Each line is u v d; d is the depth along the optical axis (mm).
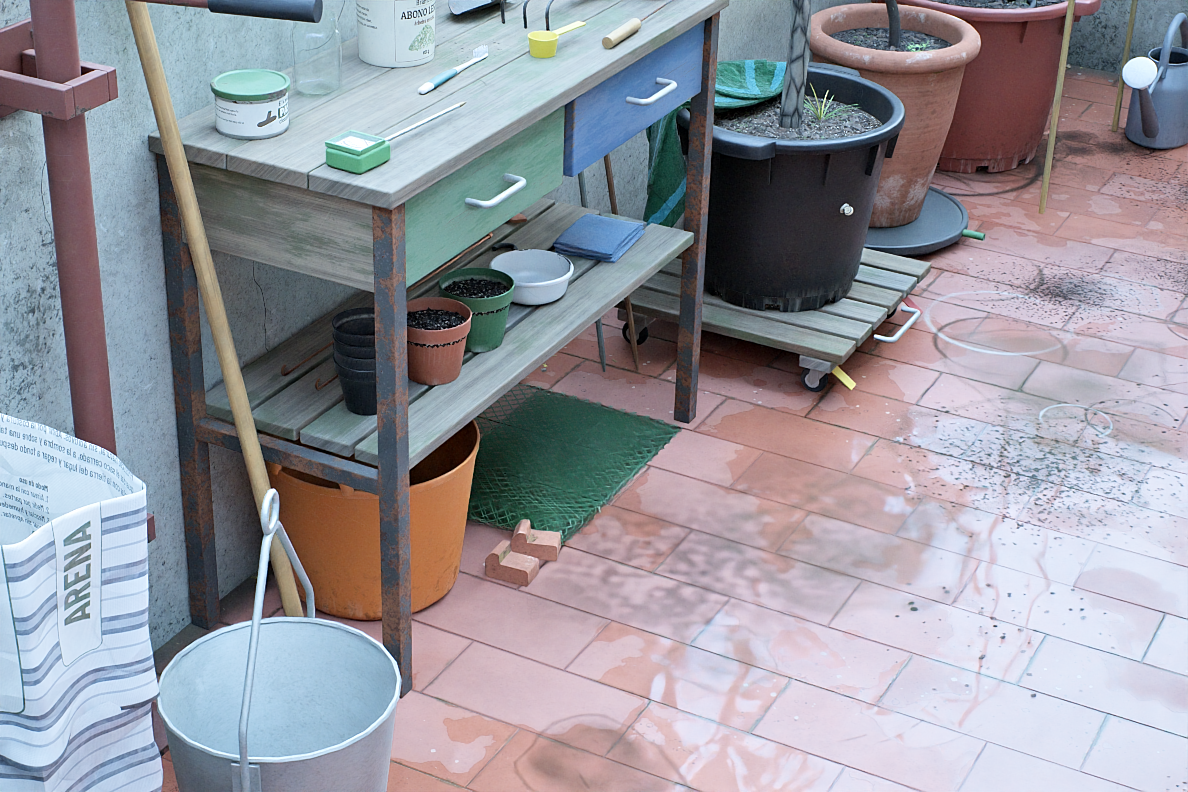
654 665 2908
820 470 3414
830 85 3806
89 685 2072
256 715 2564
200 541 2882
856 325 3653
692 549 3185
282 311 2984
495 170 2712
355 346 2720
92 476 2116
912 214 4251
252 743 2575
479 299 2905
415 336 2820
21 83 2265
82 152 2326
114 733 2121
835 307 3717
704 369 3730
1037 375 3746
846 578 3124
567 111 2883
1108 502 3348
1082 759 2746
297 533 2924
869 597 3079
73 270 2381
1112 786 2697
